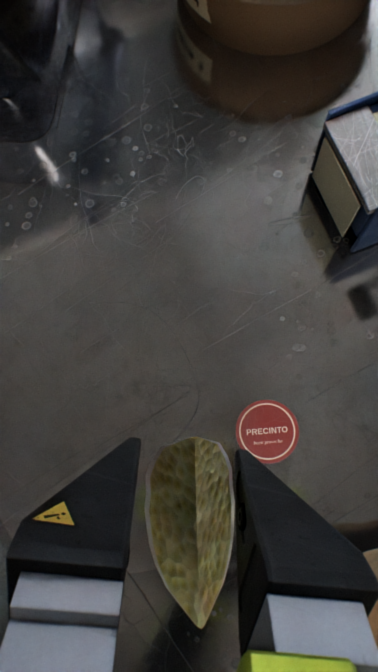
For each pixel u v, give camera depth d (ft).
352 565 0.393
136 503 1.032
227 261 1.126
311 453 1.027
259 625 0.382
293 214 1.138
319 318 1.084
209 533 0.526
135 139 1.207
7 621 1.003
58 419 1.080
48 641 0.333
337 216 1.058
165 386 1.078
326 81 1.203
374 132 0.946
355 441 1.026
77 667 0.322
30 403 1.091
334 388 1.051
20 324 1.131
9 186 1.206
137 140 1.206
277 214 1.141
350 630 0.357
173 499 0.525
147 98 1.228
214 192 1.164
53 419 1.081
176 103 1.220
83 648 0.332
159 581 0.998
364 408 1.038
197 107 1.213
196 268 1.128
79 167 1.203
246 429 1.045
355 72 1.202
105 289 1.134
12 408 1.092
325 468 1.019
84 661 0.325
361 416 1.035
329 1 1.063
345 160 0.938
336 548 0.411
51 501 0.417
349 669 0.315
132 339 1.105
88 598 0.349
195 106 1.214
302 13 1.081
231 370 1.075
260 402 1.054
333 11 1.105
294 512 0.453
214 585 0.533
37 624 0.341
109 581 0.362
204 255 1.133
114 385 1.086
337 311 1.085
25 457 1.068
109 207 1.175
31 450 1.070
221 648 0.965
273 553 0.393
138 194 1.177
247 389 1.064
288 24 1.113
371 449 1.021
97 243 1.158
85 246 1.159
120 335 1.109
